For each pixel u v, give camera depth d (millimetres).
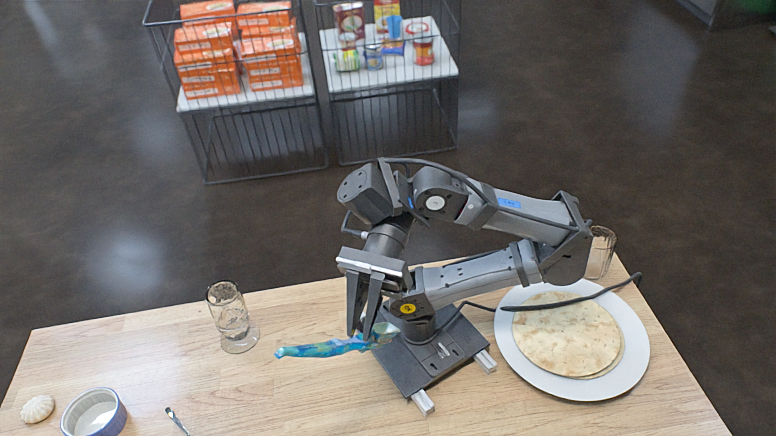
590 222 858
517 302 1120
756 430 1752
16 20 4205
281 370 1065
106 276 2348
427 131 2961
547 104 3072
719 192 2500
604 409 977
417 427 971
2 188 2806
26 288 2328
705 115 2911
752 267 2194
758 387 1848
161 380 1067
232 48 2311
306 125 3064
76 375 1087
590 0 3947
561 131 2889
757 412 1791
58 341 1146
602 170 2651
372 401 1009
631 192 2532
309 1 4225
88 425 1004
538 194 2557
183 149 2962
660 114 2941
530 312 1099
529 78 3274
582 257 882
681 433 943
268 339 1117
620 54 3400
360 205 807
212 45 2428
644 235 2342
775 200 2446
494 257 954
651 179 2586
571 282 922
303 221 2517
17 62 3743
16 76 3609
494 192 846
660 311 2071
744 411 1794
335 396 1020
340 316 1146
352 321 816
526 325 1077
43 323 2194
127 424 1008
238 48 2613
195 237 2483
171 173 2821
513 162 2733
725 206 2437
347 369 1058
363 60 2686
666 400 984
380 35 2859
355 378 1044
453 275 960
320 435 971
